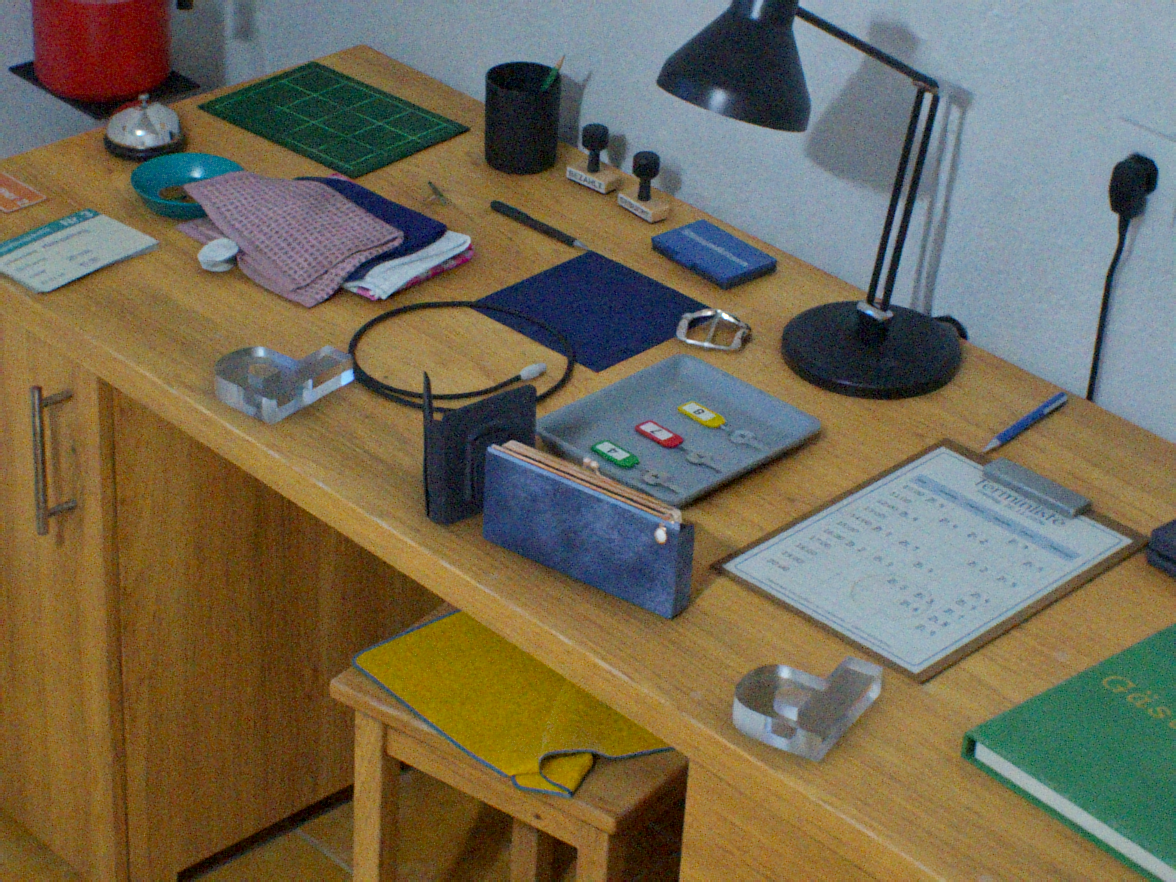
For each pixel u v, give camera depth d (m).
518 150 3.219
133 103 3.231
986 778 2.364
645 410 2.819
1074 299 2.878
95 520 3.035
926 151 2.838
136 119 3.213
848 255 3.079
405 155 3.258
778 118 2.575
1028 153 2.860
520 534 2.593
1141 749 2.362
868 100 2.988
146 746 3.205
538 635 2.525
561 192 3.206
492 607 2.560
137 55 3.340
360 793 3.032
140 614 3.117
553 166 3.258
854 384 2.857
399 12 3.481
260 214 3.068
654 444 2.767
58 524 3.093
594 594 2.559
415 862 3.435
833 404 2.850
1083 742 2.366
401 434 2.768
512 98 3.188
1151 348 2.828
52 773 3.284
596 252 3.090
